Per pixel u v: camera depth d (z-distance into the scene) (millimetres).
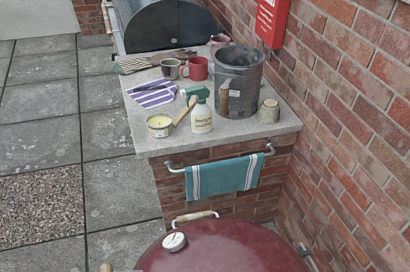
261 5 1289
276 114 1248
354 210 1093
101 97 2883
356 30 884
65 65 3302
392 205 910
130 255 1781
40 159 2326
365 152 967
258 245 840
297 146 1386
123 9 1720
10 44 3656
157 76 1544
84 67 3270
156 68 1598
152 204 2030
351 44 915
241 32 1683
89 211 1996
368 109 911
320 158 1233
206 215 1114
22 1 3500
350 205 1108
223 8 1858
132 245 1825
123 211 1993
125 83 1502
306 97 1217
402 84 778
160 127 1167
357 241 1119
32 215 1977
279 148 1394
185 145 1203
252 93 1218
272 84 1484
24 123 2626
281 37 1268
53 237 1866
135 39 1664
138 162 2296
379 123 882
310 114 1219
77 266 1738
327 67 1049
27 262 1757
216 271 775
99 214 1979
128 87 1477
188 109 1328
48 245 1830
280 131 1277
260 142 1331
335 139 1105
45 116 2692
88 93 2931
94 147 2413
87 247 1829
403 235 897
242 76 1108
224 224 908
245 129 1255
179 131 1250
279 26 1229
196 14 1655
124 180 2176
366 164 975
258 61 1231
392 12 763
